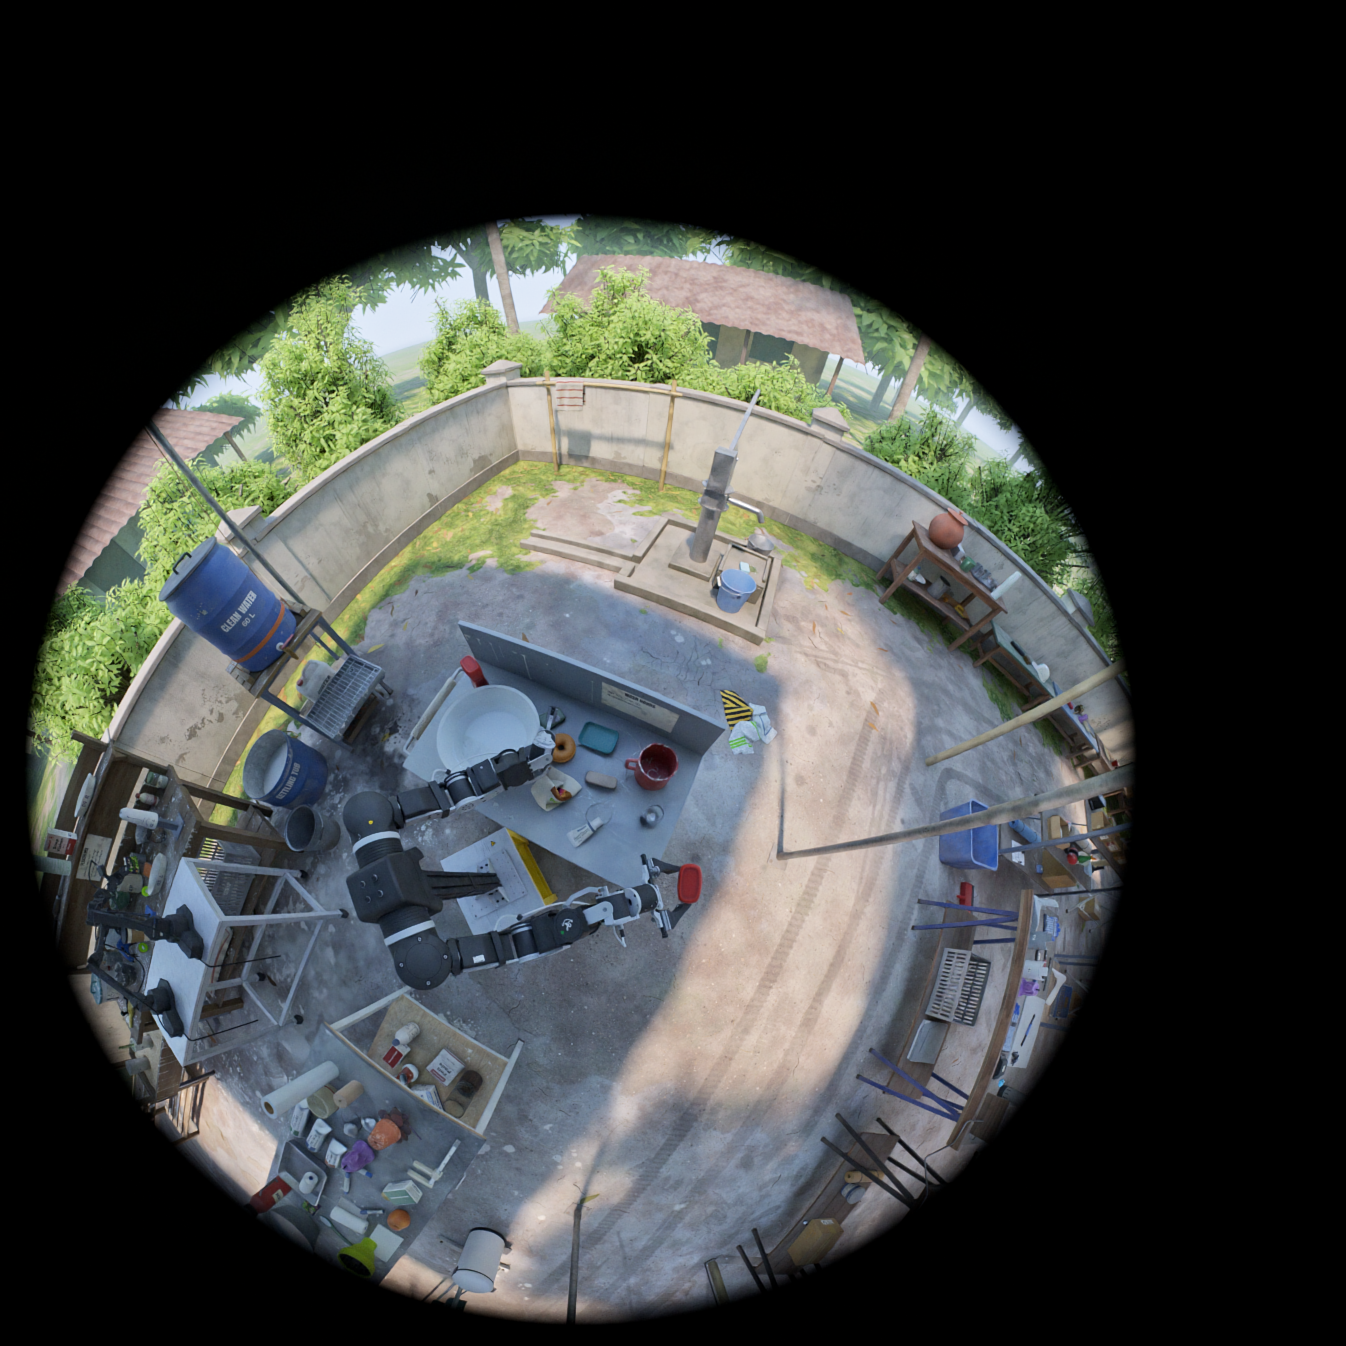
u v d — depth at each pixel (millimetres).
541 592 2321
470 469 2757
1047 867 1134
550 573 2393
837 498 2090
